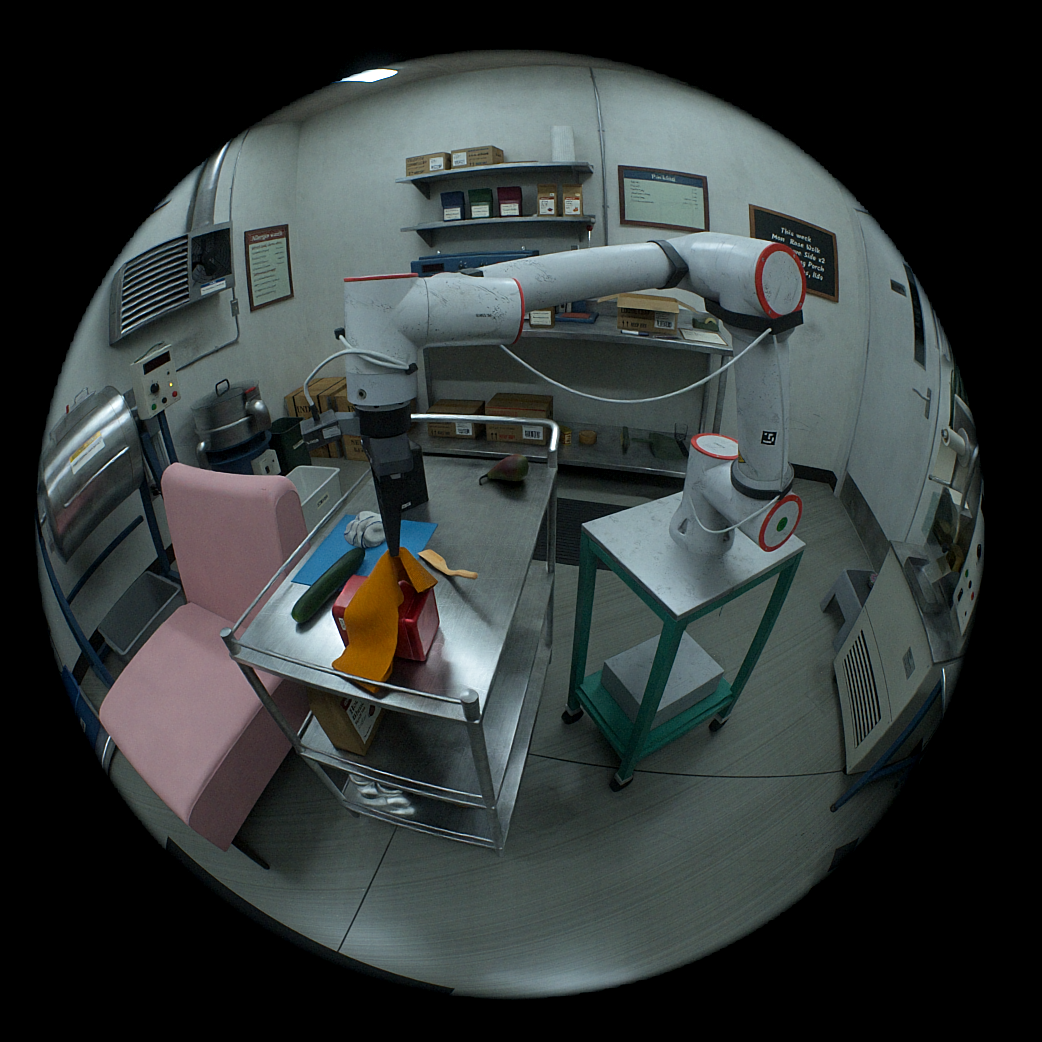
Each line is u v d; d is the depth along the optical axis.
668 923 0.796
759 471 0.687
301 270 2.826
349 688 0.616
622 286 0.594
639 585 0.880
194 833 0.937
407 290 0.423
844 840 0.807
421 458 0.967
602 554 0.980
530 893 0.952
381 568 0.604
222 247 1.929
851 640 1.322
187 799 0.684
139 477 1.400
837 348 2.180
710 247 0.524
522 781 1.271
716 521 0.887
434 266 2.318
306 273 2.834
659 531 0.991
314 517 2.354
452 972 0.685
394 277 0.405
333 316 2.993
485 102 1.866
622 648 1.699
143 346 1.699
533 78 1.664
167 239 1.514
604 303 2.505
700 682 1.168
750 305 0.511
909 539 1.530
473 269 0.529
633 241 2.258
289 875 0.923
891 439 1.753
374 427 0.489
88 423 1.063
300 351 3.090
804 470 2.687
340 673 0.598
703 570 0.877
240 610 1.156
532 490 1.047
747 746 1.280
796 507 0.726
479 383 3.029
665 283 0.614
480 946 0.791
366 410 0.480
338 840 1.070
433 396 3.168
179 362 2.015
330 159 2.256
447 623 0.723
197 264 1.805
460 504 1.010
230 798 0.823
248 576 1.083
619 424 2.929
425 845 1.085
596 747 1.358
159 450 1.611
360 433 0.500
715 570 0.875
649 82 1.456
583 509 2.486
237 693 0.974
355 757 0.838
